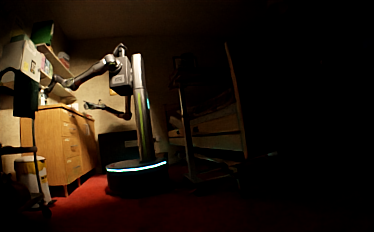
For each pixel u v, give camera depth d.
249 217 0.739
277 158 1.077
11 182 0.653
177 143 2.174
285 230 0.548
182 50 3.169
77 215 0.914
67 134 1.425
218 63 3.326
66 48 2.526
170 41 3.136
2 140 0.936
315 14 2.533
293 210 0.682
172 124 2.619
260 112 0.801
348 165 0.965
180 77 1.377
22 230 0.506
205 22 2.859
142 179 1.287
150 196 1.280
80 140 1.788
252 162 1.068
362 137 1.605
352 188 0.639
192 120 1.699
